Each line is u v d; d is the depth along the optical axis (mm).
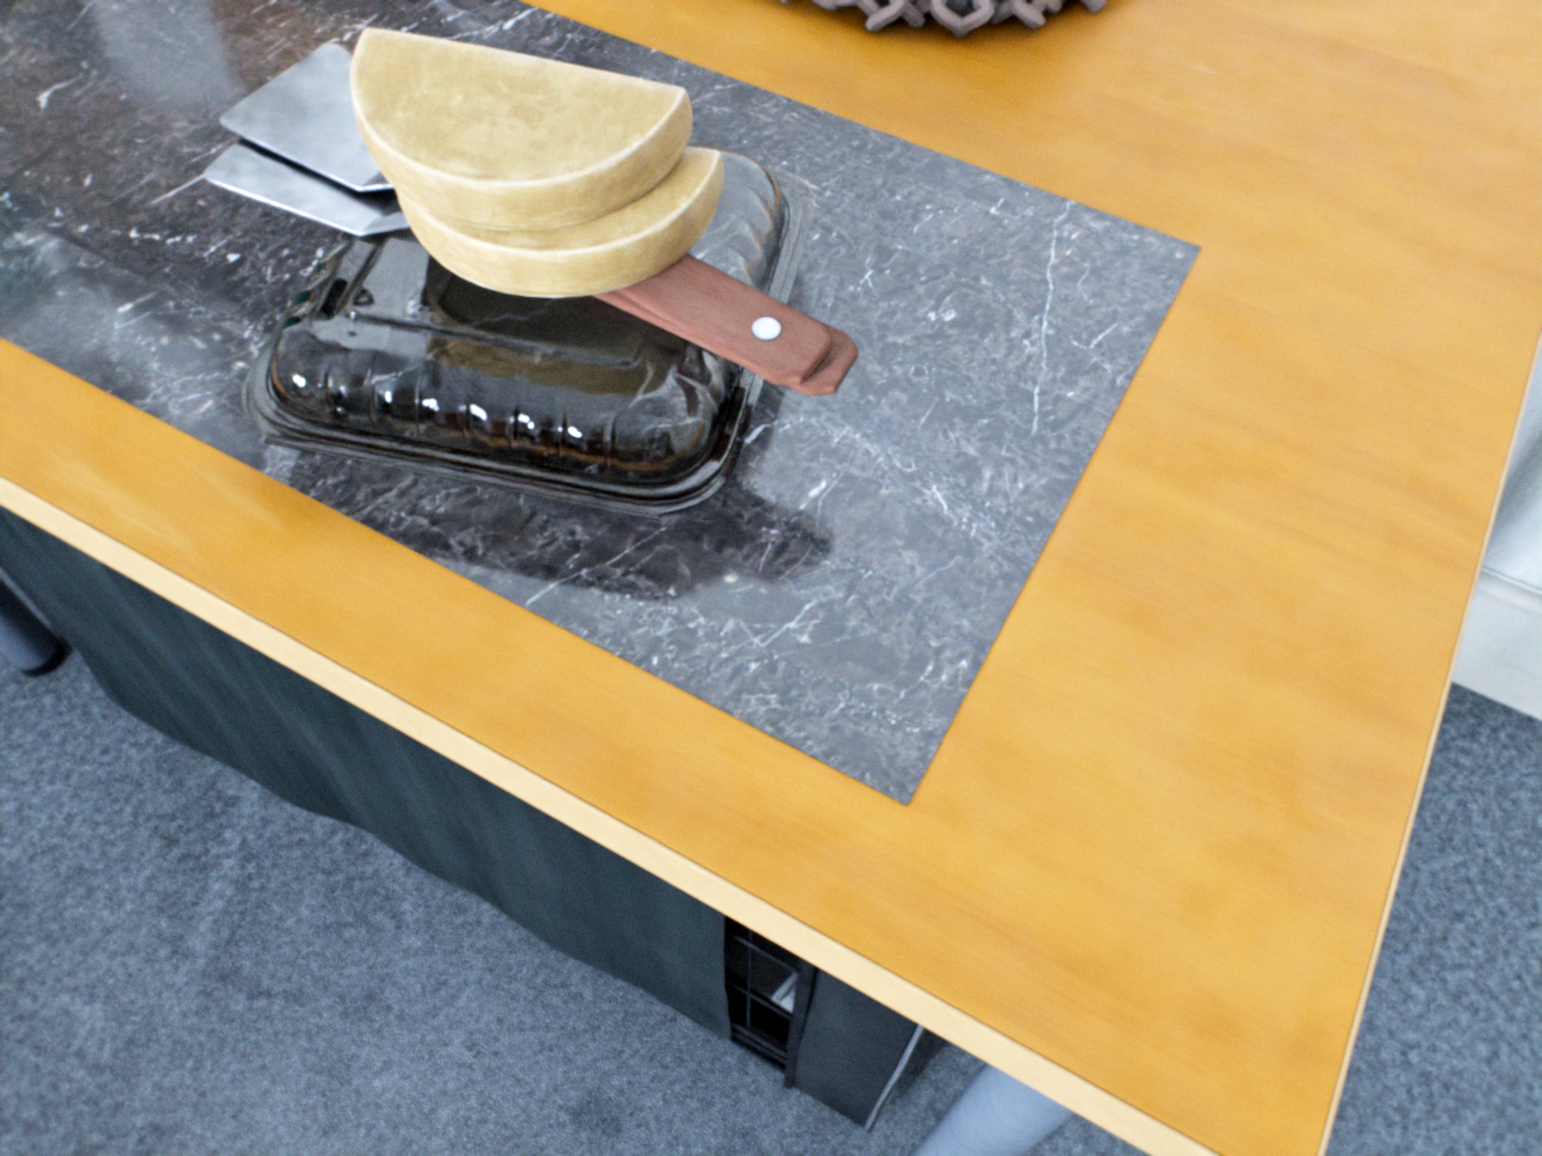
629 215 480
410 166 457
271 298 604
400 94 470
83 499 533
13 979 1126
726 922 1149
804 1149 1062
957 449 561
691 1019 1121
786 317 496
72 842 1201
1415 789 471
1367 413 581
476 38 732
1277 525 542
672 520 534
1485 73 740
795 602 511
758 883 443
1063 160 682
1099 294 621
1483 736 1308
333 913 1168
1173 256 639
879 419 570
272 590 509
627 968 1054
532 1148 1057
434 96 470
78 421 557
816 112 700
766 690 487
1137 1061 412
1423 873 1219
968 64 731
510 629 501
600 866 845
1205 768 474
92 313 595
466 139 460
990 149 686
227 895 1175
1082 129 698
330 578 513
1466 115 715
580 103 468
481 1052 1101
